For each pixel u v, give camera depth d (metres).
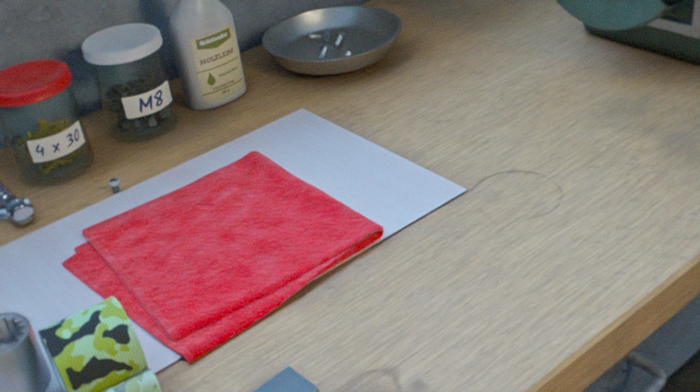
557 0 0.846
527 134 0.779
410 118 0.829
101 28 0.909
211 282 0.630
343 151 0.785
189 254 0.663
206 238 0.678
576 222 0.658
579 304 0.579
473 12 1.041
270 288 0.617
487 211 0.683
